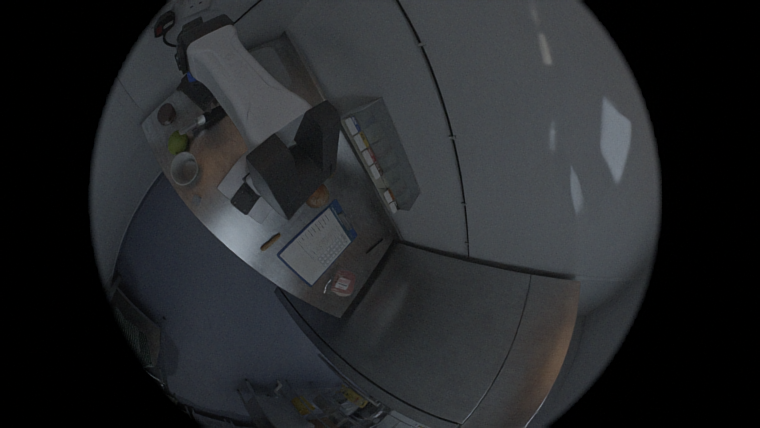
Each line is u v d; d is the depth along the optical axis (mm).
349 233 803
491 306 575
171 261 619
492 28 187
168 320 438
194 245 799
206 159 347
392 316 752
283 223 568
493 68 259
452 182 578
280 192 138
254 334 1108
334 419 1005
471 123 395
